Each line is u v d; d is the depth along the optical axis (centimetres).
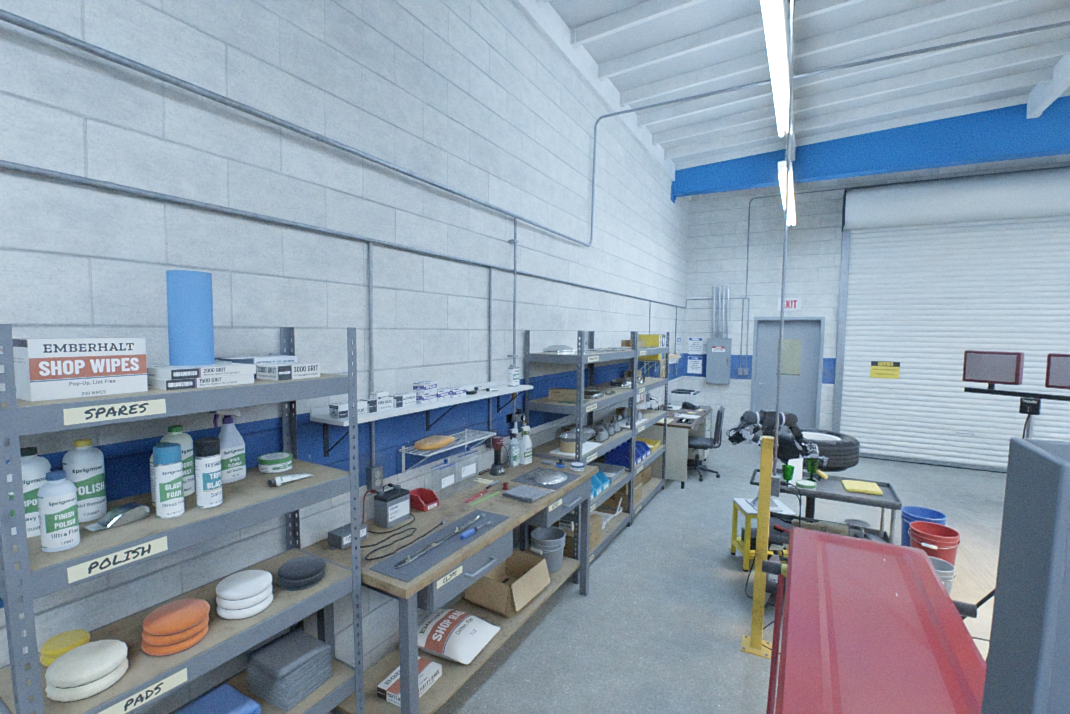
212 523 131.8
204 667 131.0
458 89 278.6
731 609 314.0
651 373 660.1
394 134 237.7
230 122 169.7
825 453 390.9
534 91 354.0
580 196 432.7
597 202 467.6
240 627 142.8
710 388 814.2
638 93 487.2
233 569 177.8
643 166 589.8
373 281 230.7
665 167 661.8
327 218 206.8
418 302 258.3
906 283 669.8
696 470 633.7
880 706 119.5
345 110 211.9
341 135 210.8
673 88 469.9
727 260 789.5
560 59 387.6
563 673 253.5
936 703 120.1
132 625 141.9
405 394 230.0
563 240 406.7
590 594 331.5
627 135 534.7
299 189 194.7
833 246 714.6
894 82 476.5
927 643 144.3
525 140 346.1
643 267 607.0
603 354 369.1
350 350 170.2
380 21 226.2
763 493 266.7
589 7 366.2
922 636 147.7
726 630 291.4
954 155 548.8
